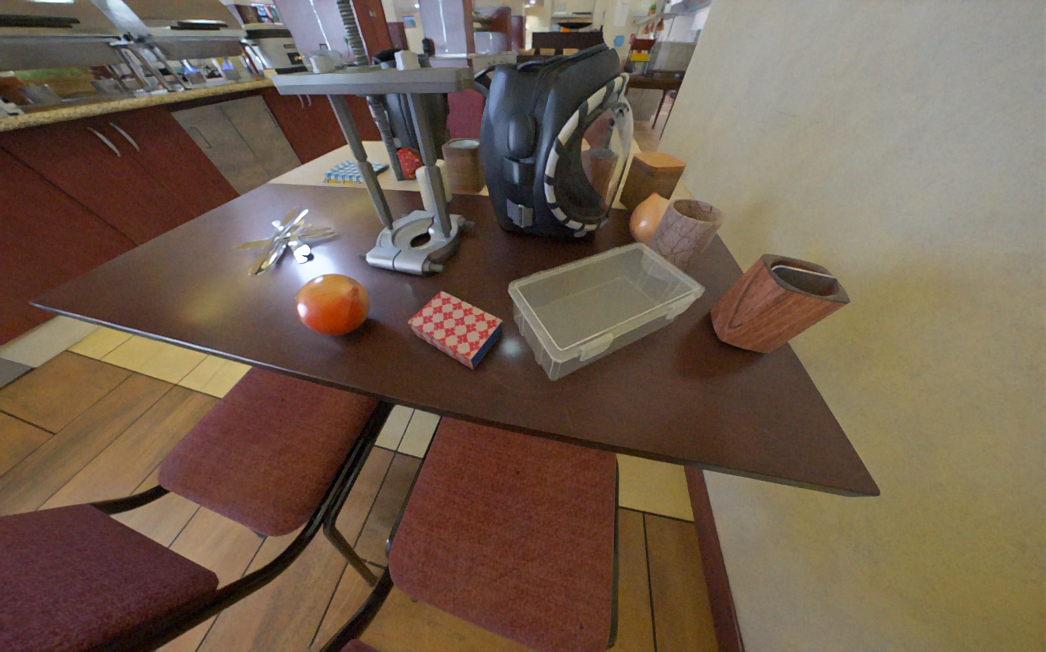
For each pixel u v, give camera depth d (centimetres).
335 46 255.3
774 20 70.2
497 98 30.9
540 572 35.1
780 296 22.8
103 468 81.6
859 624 34.9
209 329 31.9
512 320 32.7
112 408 96.2
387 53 60.5
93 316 33.7
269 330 31.8
